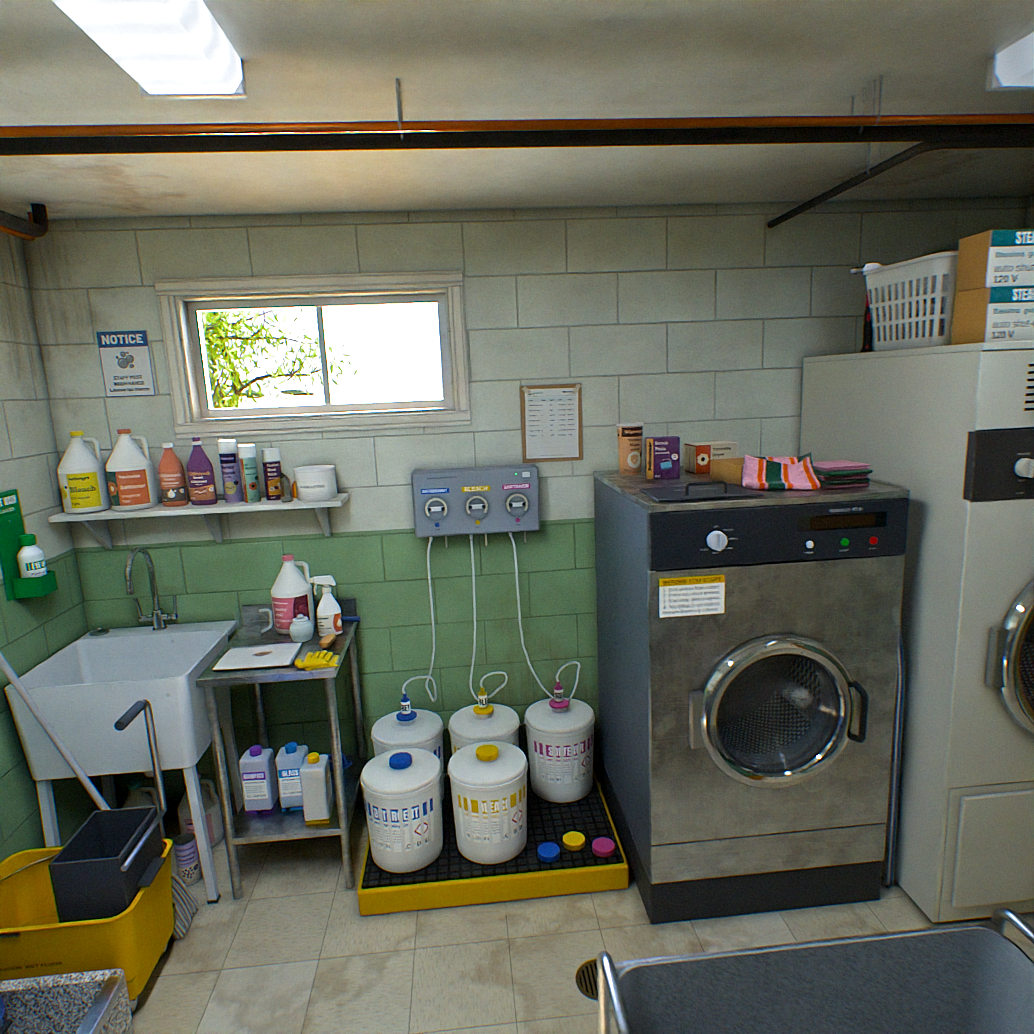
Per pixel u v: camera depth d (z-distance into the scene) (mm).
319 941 2297
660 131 1636
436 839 2491
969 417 1949
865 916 2304
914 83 1640
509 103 1655
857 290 2833
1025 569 2024
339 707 2971
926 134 1695
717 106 1729
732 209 2728
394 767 2461
